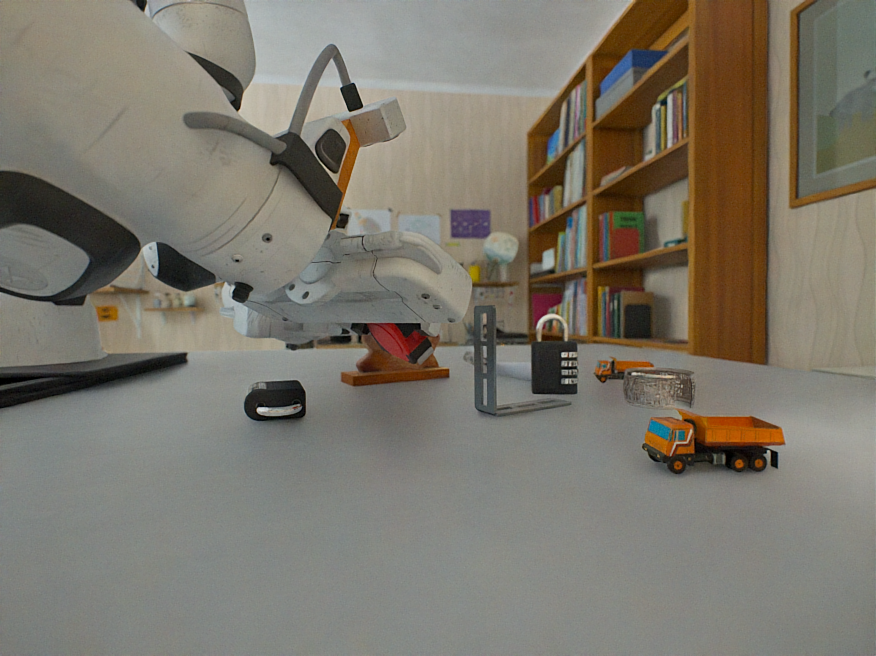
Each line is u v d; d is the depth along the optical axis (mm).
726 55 1557
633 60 1969
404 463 287
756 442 264
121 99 188
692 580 159
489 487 246
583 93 2434
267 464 288
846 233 1326
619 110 2106
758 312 1593
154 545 187
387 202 3236
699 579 159
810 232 1439
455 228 3296
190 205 230
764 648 126
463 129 3289
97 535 196
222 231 243
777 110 1552
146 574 166
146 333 3063
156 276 531
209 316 3109
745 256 1586
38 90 174
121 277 3034
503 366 643
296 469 278
